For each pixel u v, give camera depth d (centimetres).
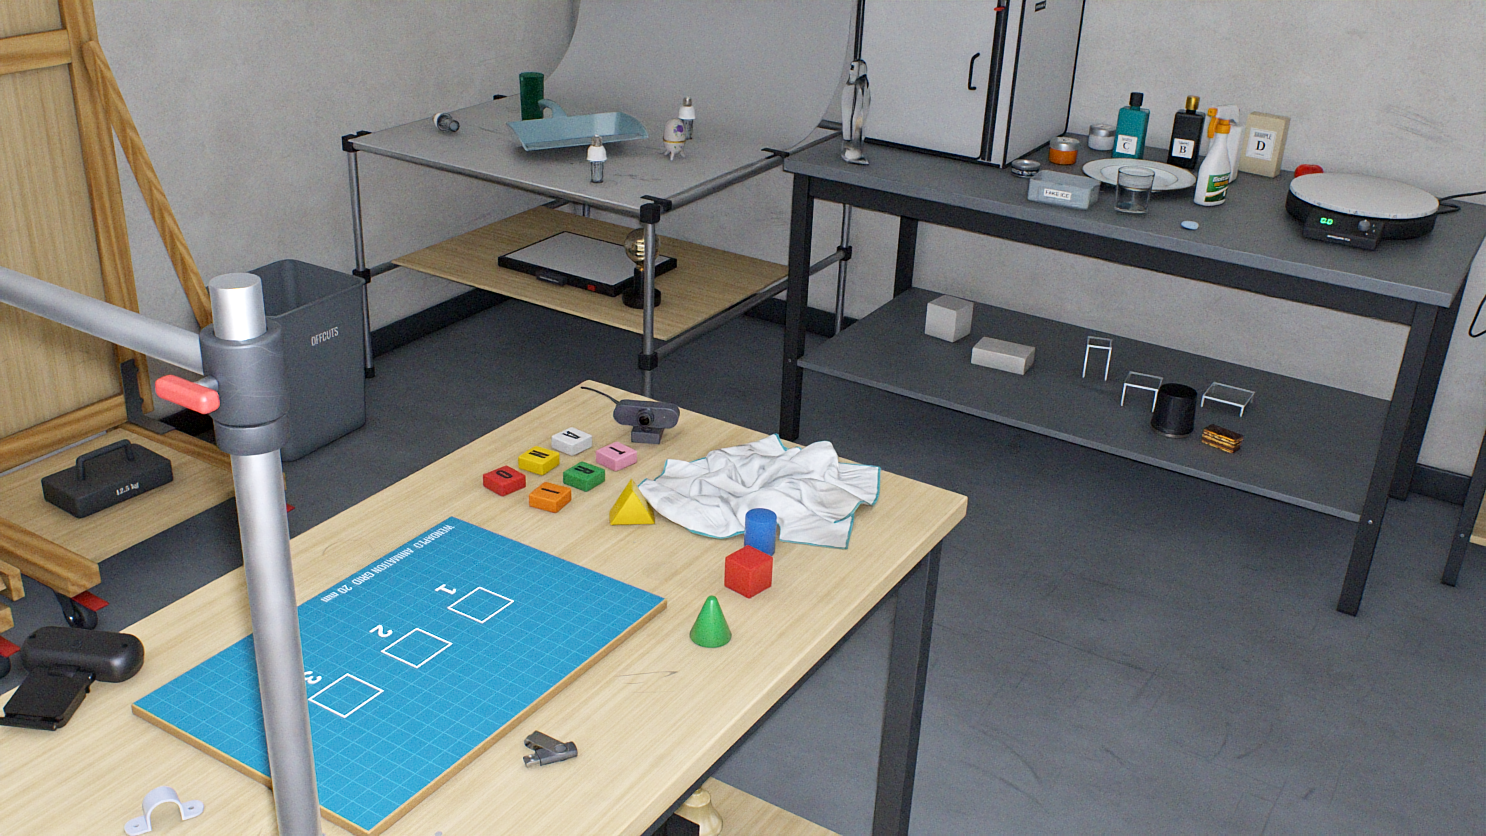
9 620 270.0
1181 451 328.3
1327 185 319.7
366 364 403.8
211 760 134.5
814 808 250.2
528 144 370.1
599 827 128.3
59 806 128.1
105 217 321.1
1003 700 280.4
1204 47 356.3
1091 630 303.7
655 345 434.6
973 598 313.3
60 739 136.3
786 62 406.7
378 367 412.3
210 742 134.9
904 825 208.2
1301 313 366.5
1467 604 318.7
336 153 386.1
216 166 353.7
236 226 363.8
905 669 195.2
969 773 260.2
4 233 303.6
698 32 420.6
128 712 140.4
